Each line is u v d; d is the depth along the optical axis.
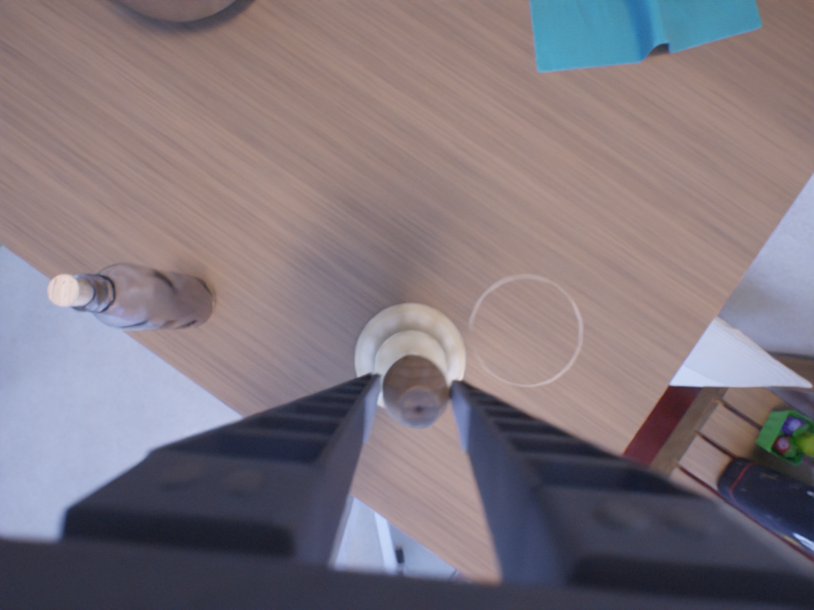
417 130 0.267
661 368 0.260
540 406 0.261
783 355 0.837
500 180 0.265
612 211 0.263
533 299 0.263
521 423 0.079
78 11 0.274
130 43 0.272
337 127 0.268
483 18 0.268
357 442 0.083
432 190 0.266
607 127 0.264
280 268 0.266
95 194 0.270
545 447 0.068
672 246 0.262
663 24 0.244
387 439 0.262
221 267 0.267
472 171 0.266
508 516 0.056
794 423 0.831
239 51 0.271
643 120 0.264
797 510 0.706
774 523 0.744
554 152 0.265
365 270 0.265
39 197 0.271
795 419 0.838
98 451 1.132
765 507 0.756
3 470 1.136
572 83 0.266
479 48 0.268
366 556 1.109
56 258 0.270
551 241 0.263
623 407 0.260
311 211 0.267
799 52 0.263
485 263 0.264
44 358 1.141
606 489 0.058
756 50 0.264
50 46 0.274
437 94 0.267
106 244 0.269
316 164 0.268
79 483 1.130
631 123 0.264
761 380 0.652
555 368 0.261
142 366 1.135
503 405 0.098
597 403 0.260
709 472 0.882
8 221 0.271
